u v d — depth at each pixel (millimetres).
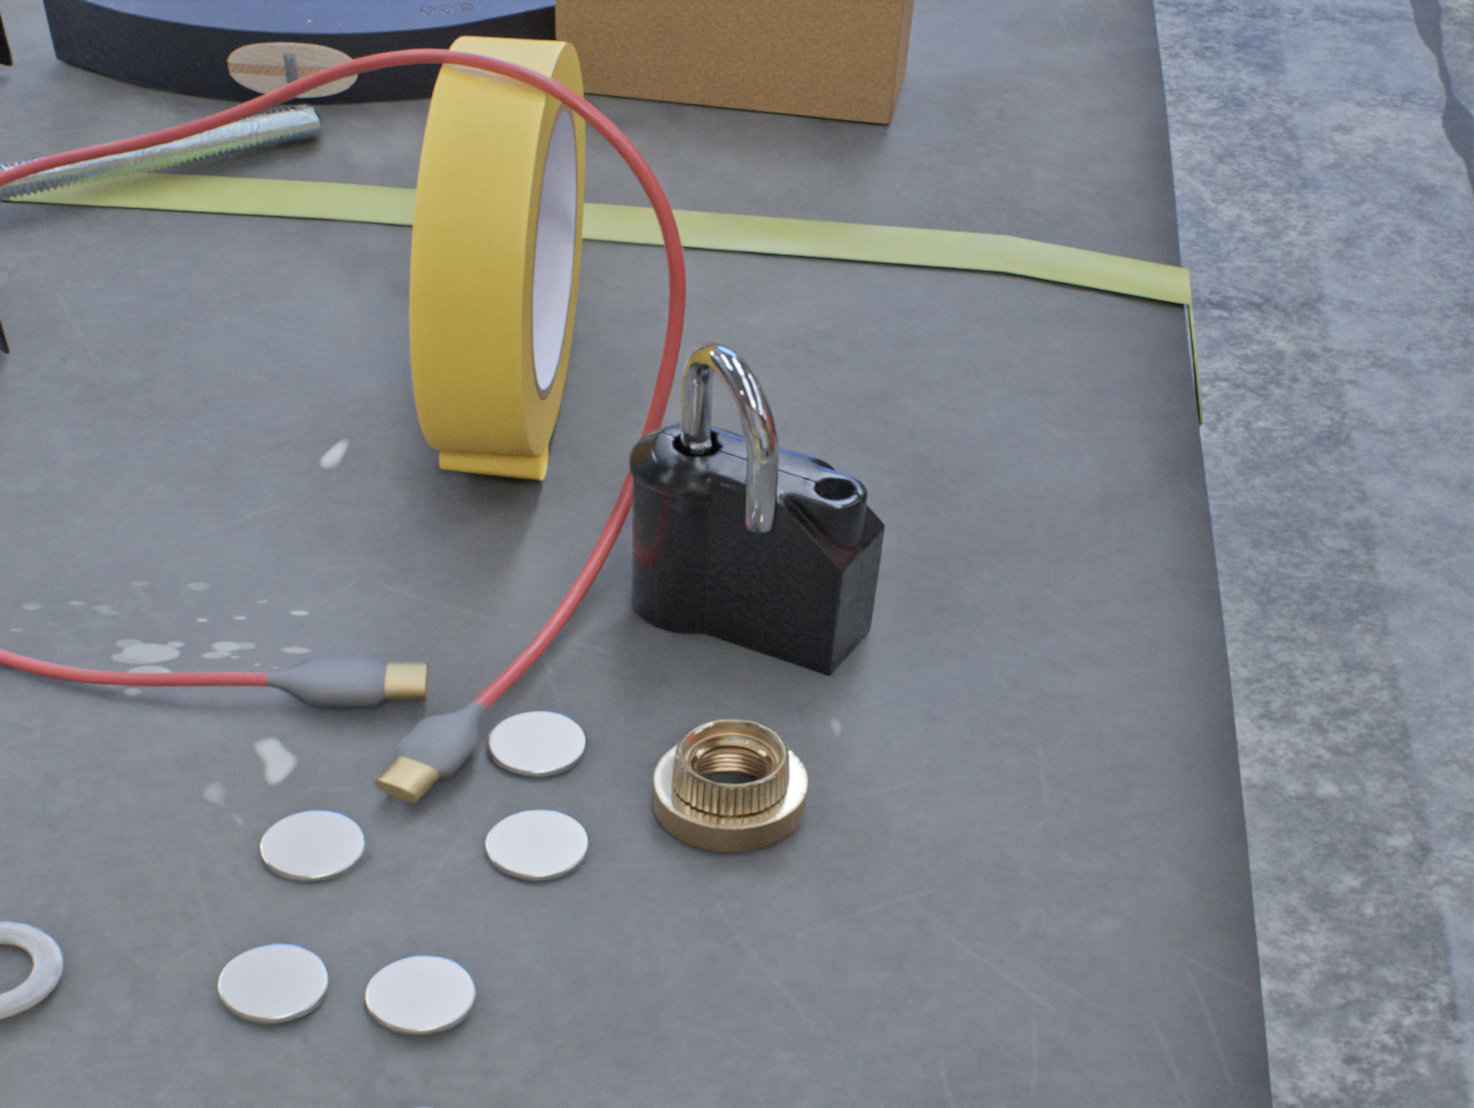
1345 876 1417
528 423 537
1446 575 1620
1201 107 2060
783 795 491
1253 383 1772
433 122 506
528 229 504
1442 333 1826
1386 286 1870
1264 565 1621
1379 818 1452
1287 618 1582
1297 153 2010
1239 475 1691
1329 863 1424
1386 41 2156
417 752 496
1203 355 1795
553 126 530
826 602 512
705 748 493
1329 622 1581
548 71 518
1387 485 1689
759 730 492
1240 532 1646
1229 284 1865
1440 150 2021
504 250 502
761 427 463
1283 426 1735
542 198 590
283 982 462
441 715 505
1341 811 1456
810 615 518
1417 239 1920
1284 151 2012
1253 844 1433
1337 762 1486
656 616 539
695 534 512
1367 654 1559
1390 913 1397
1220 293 1856
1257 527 1650
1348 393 1766
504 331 509
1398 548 1639
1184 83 2089
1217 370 1782
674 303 531
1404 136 2036
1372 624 1581
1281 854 1428
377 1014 457
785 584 514
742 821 486
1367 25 2176
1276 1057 1318
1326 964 1367
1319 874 1418
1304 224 1931
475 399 523
